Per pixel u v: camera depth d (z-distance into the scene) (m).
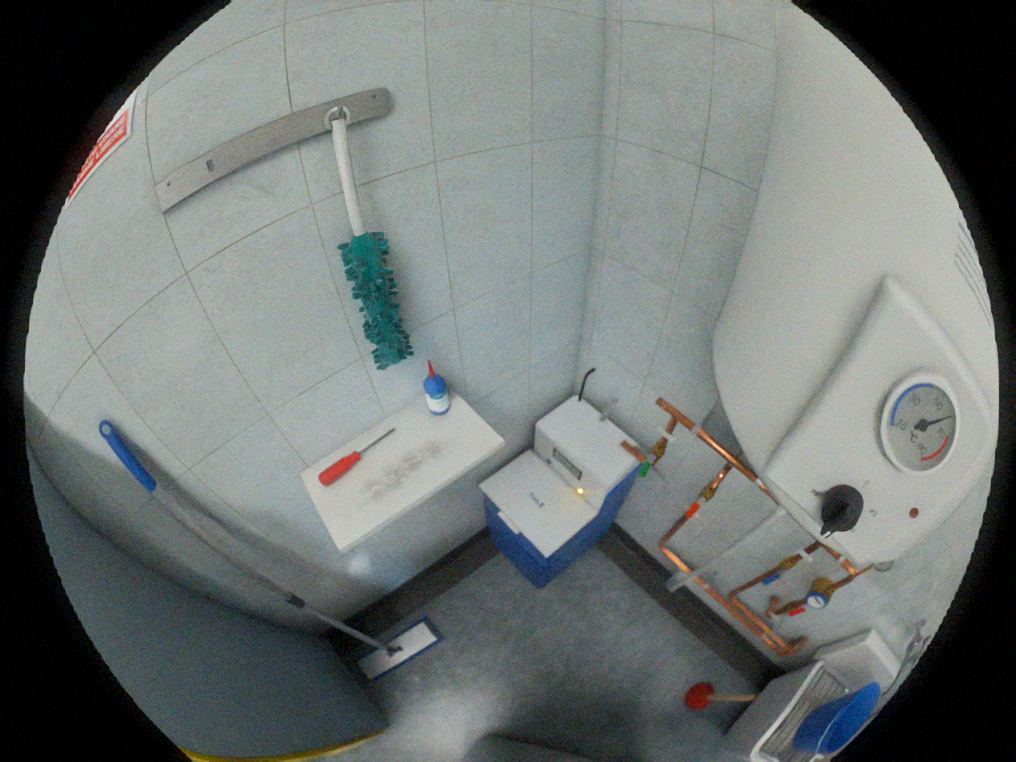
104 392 0.300
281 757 0.373
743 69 0.338
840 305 0.173
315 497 0.666
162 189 0.240
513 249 0.735
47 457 0.186
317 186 0.411
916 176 0.065
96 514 0.327
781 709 0.626
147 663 0.241
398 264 0.587
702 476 0.986
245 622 0.766
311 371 0.592
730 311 0.334
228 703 0.396
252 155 0.309
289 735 0.485
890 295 0.118
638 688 1.143
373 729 0.893
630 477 1.104
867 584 0.554
